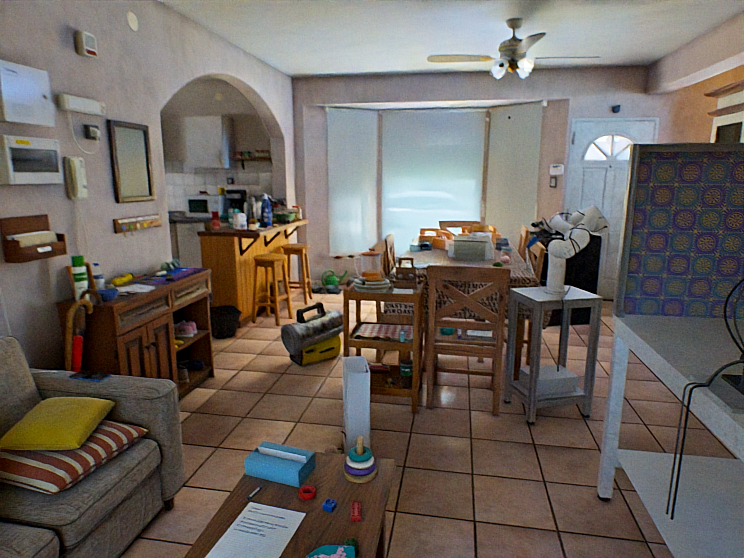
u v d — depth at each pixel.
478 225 4.186
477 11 3.439
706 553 1.574
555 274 2.820
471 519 2.069
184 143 6.201
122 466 1.745
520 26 3.619
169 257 3.464
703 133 5.159
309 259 6.238
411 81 5.569
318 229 6.214
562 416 2.954
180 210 6.397
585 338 4.365
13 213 2.238
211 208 5.882
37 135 2.349
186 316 3.448
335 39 4.152
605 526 2.029
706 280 1.981
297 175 6.026
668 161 1.916
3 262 2.197
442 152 6.185
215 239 4.497
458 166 6.185
